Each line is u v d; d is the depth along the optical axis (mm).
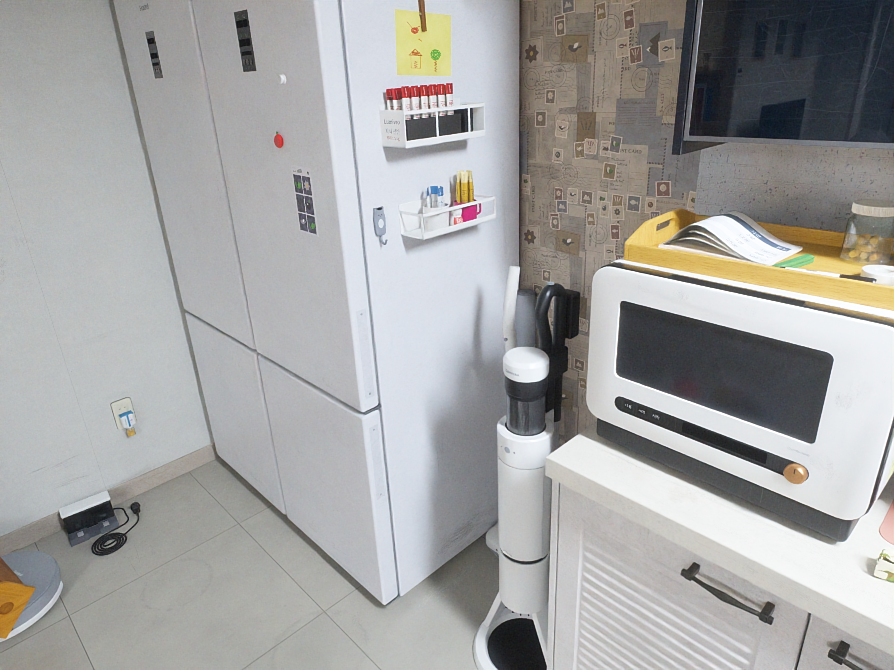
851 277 955
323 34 1273
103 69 2093
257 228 1746
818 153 1266
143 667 1793
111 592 2065
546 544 1569
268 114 1511
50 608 2014
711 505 1113
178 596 2035
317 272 1571
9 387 2137
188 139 1909
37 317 2142
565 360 1489
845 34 902
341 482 1851
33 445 2237
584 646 1411
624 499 1155
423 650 1801
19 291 2085
